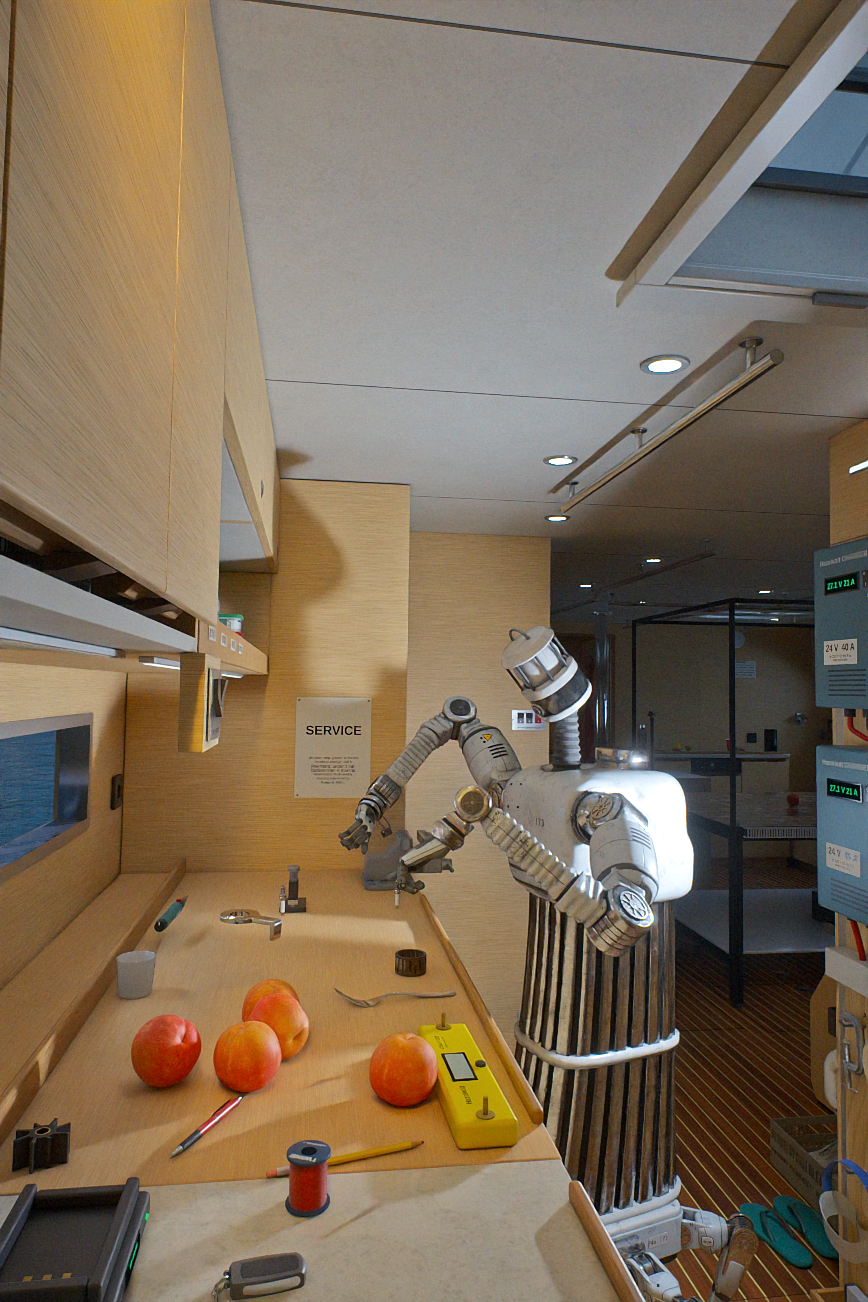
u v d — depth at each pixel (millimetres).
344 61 803
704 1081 3072
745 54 787
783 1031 3539
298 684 2371
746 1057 3280
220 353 870
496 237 1111
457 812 1512
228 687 2344
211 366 799
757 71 808
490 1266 744
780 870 6781
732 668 3870
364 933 1752
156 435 533
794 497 2549
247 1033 1059
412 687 3152
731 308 1221
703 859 5513
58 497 333
